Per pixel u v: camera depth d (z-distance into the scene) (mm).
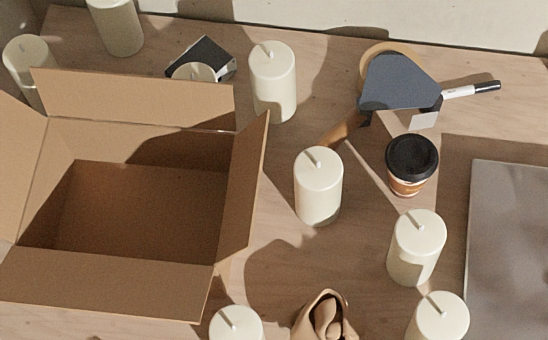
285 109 1392
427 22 1454
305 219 1332
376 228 1345
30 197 1227
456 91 1431
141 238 1346
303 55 1491
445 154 1398
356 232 1343
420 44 1518
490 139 1408
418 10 1426
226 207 1194
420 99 1378
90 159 1406
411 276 1251
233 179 1203
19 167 1214
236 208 1156
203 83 1164
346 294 1300
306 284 1309
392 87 1387
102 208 1370
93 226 1357
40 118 1261
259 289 1307
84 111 1253
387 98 1378
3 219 1177
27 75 1321
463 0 1382
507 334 1218
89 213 1367
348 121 1373
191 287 1123
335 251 1331
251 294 1304
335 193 1245
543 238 1279
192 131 1261
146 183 1387
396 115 1433
